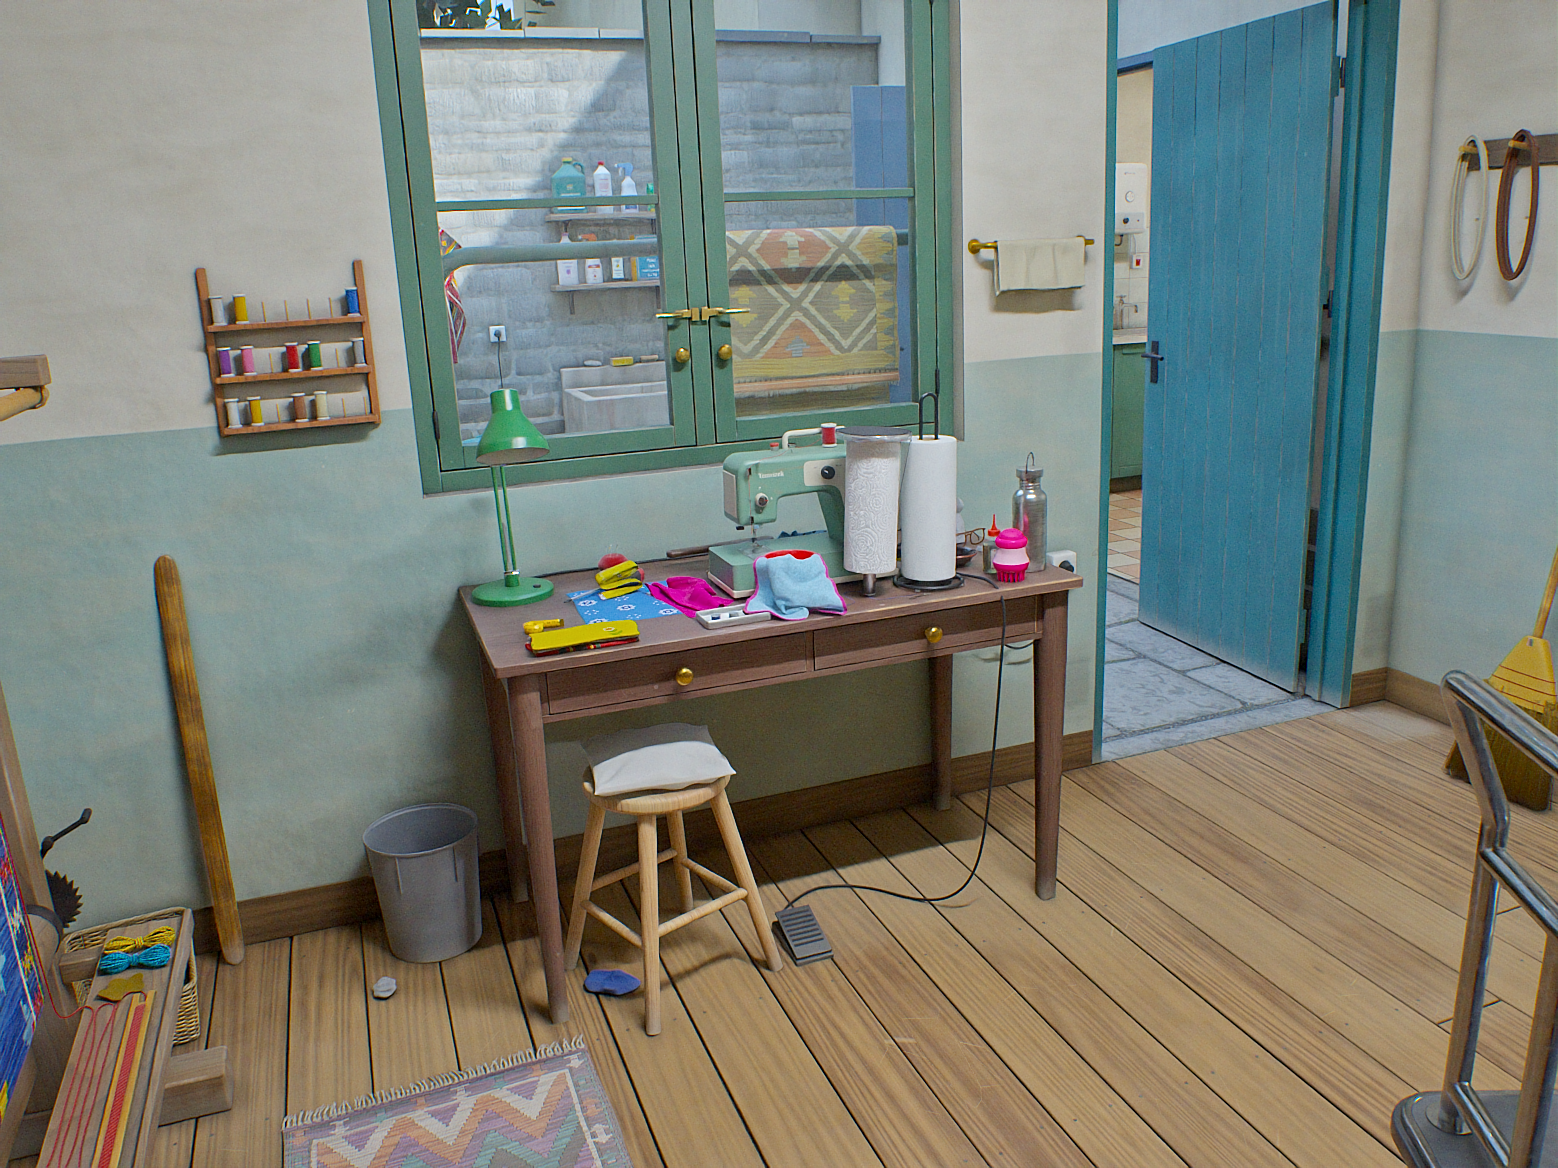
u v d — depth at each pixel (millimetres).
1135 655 4254
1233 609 4034
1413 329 3423
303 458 2438
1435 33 3212
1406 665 3630
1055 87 2847
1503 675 3043
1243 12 3883
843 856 2917
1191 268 4023
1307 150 3438
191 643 2442
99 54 2146
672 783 2245
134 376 2292
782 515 2848
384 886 2490
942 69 2790
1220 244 3864
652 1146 1975
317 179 2327
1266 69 3553
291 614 2500
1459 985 1484
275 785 2569
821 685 2993
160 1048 1673
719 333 2746
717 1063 2179
